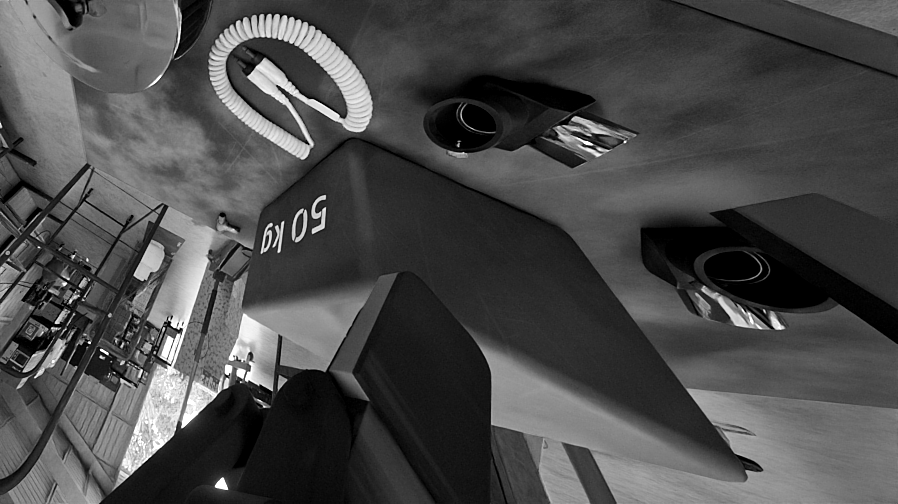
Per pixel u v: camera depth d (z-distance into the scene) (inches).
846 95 4.87
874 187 5.48
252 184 14.29
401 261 6.29
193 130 13.23
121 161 18.85
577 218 8.40
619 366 5.77
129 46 7.40
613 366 5.74
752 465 37.73
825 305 5.47
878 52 4.58
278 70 8.81
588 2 5.36
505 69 6.62
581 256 7.91
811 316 7.58
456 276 6.37
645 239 7.79
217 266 73.38
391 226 6.96
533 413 6.43
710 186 6.54
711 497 61.64
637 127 6.35
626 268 8.87
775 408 37.17
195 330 78.43
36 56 52.19
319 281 7.42
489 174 8.60
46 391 329.43
